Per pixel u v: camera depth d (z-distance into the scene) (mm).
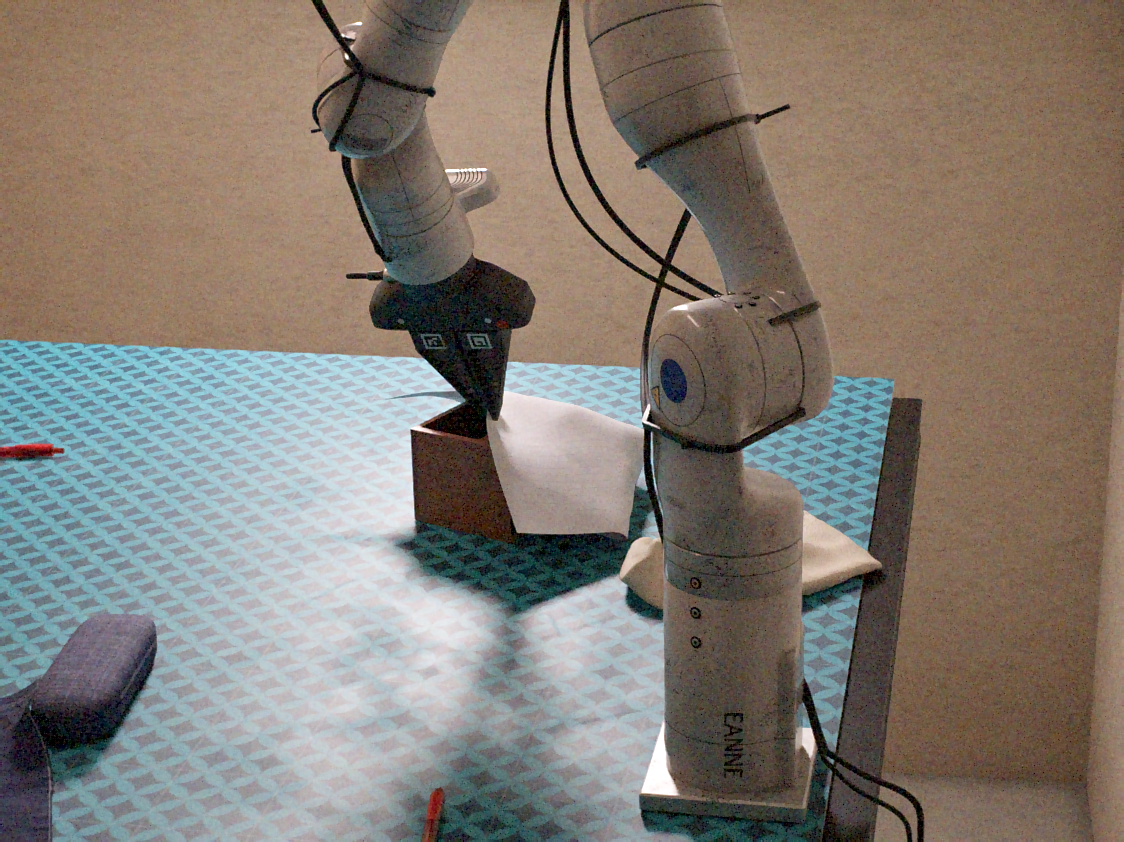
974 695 3218
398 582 1822
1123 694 2767
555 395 2255
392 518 1953
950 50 2902
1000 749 3241
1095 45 2871
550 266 3093
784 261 1392
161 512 1977
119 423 2202
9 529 1947
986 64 2901
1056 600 3146
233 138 3101
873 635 1716
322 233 3129
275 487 2029
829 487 2002
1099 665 3101
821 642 1699
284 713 1606
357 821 1459
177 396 2276
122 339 3236
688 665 1437
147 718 1603
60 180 3165
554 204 3061
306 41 3036
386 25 1541
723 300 1381
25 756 1540
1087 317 2997
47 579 1842
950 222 2982
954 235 2987
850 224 3004
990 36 2888
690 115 1376
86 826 1460
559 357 3138
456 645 1707
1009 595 3155
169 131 3113
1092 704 3187
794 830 1437
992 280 3000
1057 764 3235
